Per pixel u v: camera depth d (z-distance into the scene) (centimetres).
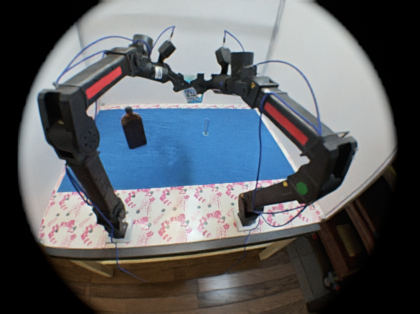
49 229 49.8
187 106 114.0
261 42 93.2
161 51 47.1
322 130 26.2
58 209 55.5
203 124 100.7
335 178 27.3
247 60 39.5
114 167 72.0
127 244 51.0
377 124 42.0
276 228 59.4
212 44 91.2
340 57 51.9
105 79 31.5
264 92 34.1
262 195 42.8
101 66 30.9
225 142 90.7
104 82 31.5
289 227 60.2
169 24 80.6
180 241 53.6
